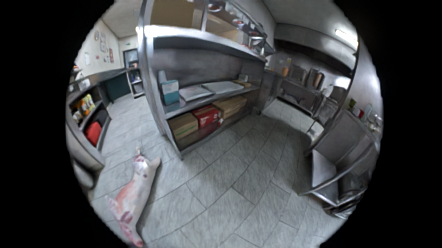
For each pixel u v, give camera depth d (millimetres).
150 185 431
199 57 787
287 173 724
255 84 1355
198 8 369
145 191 355
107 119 749
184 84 842
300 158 880
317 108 1814
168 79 683
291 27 1173
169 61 595
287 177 683
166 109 502
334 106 1286
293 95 2806
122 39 1324
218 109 1150
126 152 616
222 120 1134
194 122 883
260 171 768
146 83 571
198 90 743
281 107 2247
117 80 1267
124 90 1600
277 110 2024
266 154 951
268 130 1333
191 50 679
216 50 841
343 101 382
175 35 253
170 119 912
